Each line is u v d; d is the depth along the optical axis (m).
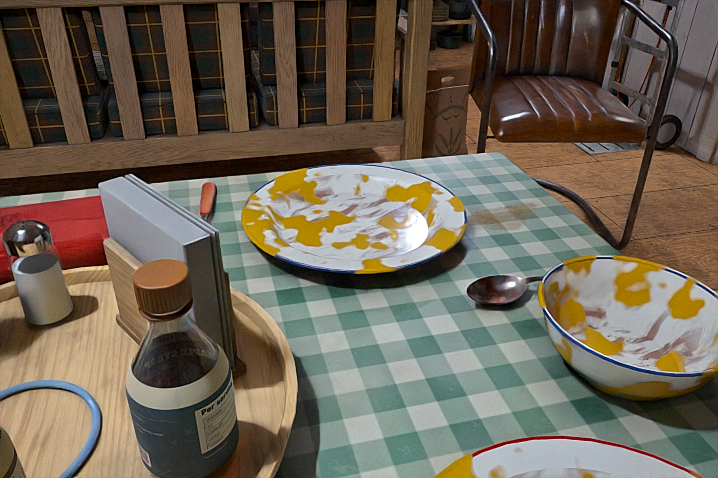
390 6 2.094
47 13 1.840
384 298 0.579
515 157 2.789
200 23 2.022
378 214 0.715
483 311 0.564
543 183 2.512
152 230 0.393
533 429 0.444
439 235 0.640
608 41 2.052
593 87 2.016
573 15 2.077
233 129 2.169
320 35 2.165
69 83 1.954
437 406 0.462
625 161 2.772
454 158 0.872
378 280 0.605
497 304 0.562
